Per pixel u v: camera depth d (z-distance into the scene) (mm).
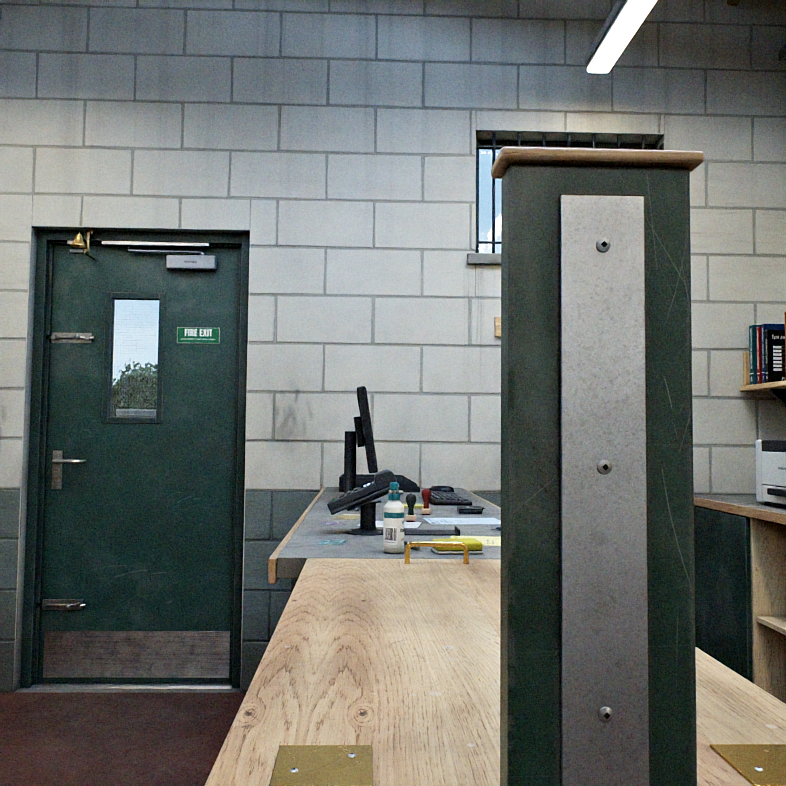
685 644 438
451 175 3556
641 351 443
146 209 3501
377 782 517
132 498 3537
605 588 434
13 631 3376
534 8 3613
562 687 431
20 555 3411
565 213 446
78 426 3548
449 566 1377
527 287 447
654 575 440
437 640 878
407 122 3562
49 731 2927
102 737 2875
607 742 429
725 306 3561
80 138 3510
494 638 890
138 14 3552
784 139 3615
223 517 3545
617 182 452
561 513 437
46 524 3518
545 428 442
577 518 436
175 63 3543
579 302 443
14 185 3488
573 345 442
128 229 3522
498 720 633
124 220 3495
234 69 3550
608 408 440
